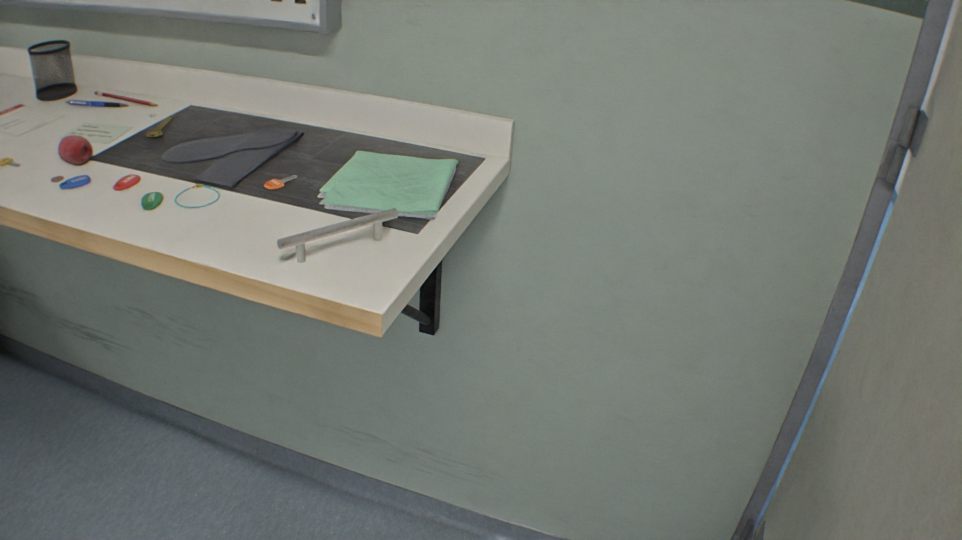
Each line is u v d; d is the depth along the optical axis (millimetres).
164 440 1737
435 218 926
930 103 832
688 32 933
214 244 837
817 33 875
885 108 890
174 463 1677
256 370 1572
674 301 1148
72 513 1508
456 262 1248
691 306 1143
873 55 862
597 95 1020
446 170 999
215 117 1175
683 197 1056
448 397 1417
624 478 1378
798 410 1169
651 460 1333
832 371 1065
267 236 860
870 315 922
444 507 1595
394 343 1391
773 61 913
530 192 1135
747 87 943
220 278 800
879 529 653
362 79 1127
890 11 827
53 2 1190
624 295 1173
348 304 757
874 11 834
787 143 963
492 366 1340
